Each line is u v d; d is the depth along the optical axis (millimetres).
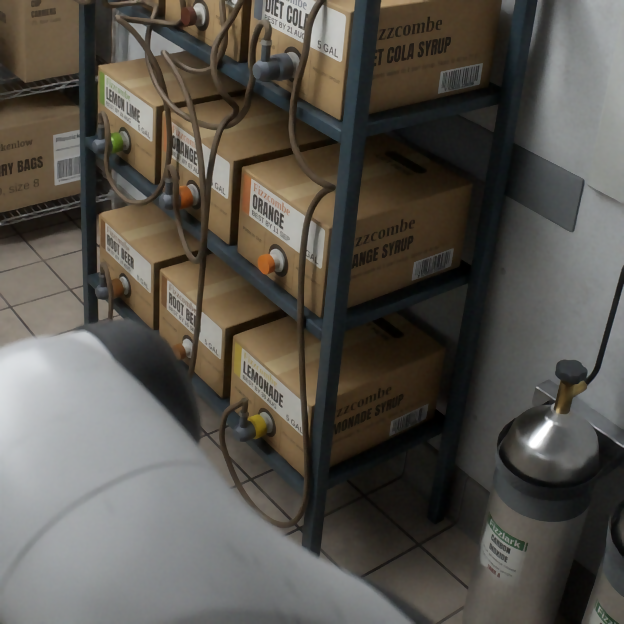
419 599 2286
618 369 2043
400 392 2294
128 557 367
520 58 2006
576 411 2101
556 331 2156
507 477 1973
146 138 2435
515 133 2136
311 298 2027
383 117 1883
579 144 2010
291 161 2176
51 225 3639
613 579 1816
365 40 1717
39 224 3634
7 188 3302
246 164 2178
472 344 2290
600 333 2062
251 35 2005
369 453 2292
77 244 3541
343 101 1829
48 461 395
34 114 3329
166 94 2246
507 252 2223
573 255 2079
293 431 2186
